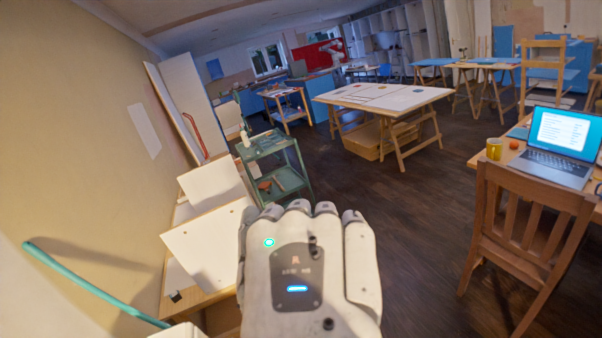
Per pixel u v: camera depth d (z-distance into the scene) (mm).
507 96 3436
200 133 4190
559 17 2712
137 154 1528
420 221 1764
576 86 2637
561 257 560
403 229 1752
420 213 1840
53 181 629
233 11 3285
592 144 666
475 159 1034
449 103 3851
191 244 851
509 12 3450
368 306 94
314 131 4399
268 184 1897
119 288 752
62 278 511
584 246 1012
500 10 3587
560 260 567
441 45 5291
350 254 117
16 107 533
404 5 5398
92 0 1263
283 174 2051
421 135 3065
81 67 1045
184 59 3677
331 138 3857
